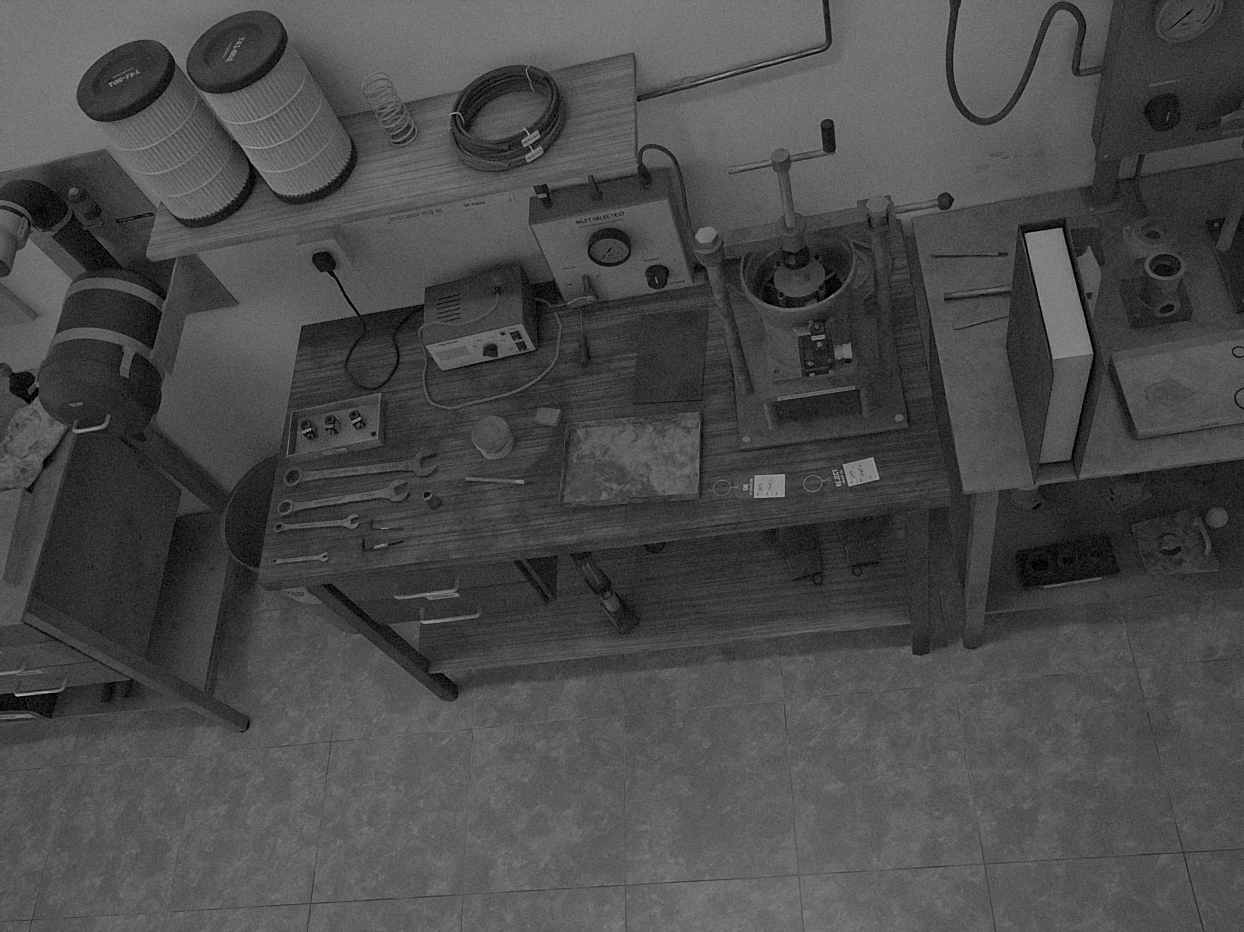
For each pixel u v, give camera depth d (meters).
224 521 2.650
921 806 2.387
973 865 2.304
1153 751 2.325
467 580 2.155
